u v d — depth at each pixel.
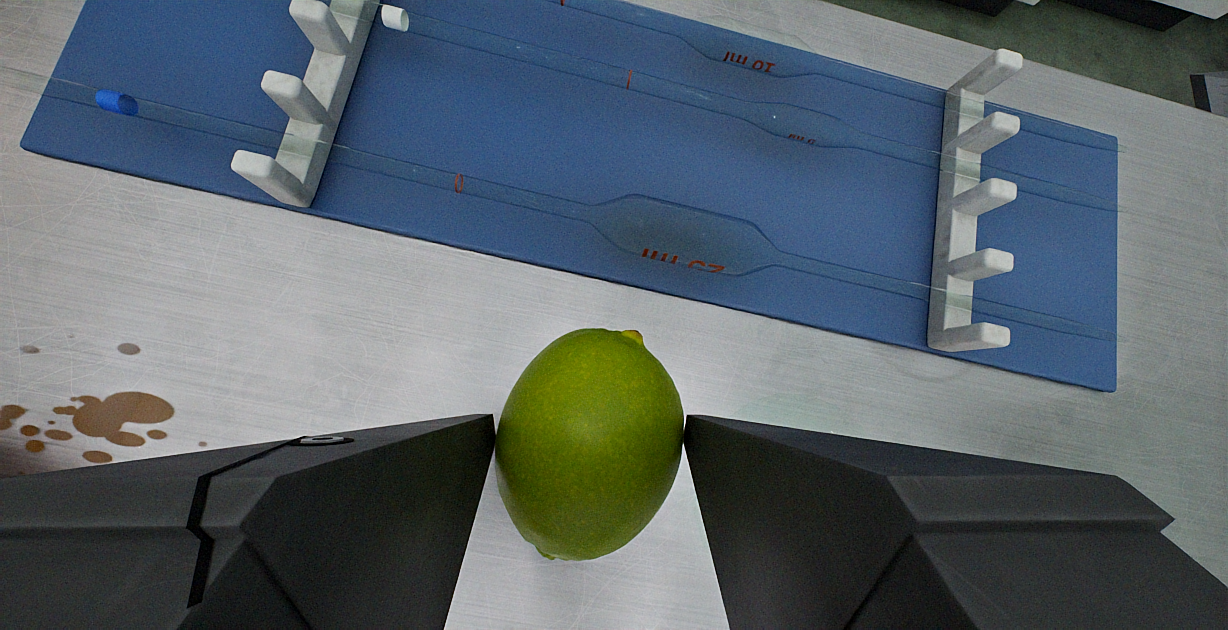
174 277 0.157
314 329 0.160
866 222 0.187
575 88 0.181
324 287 0.162
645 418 0.109
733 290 0.176
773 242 0.181
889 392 0.181
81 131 0.157
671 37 0.190
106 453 0.146
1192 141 0.219
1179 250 0.208
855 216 0.187
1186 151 0.218
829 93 0.195
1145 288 0.203
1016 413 0.186
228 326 0.157
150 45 0.164
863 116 0.195
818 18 0.204
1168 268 0.206
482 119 0.175
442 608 0.086
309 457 0.051
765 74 0.192
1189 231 0.211
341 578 0.051
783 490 0.065
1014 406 0.187
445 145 0.171
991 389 0.187
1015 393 0.188
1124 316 0.200
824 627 0.053
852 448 0.061
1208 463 0.193
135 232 0.158
